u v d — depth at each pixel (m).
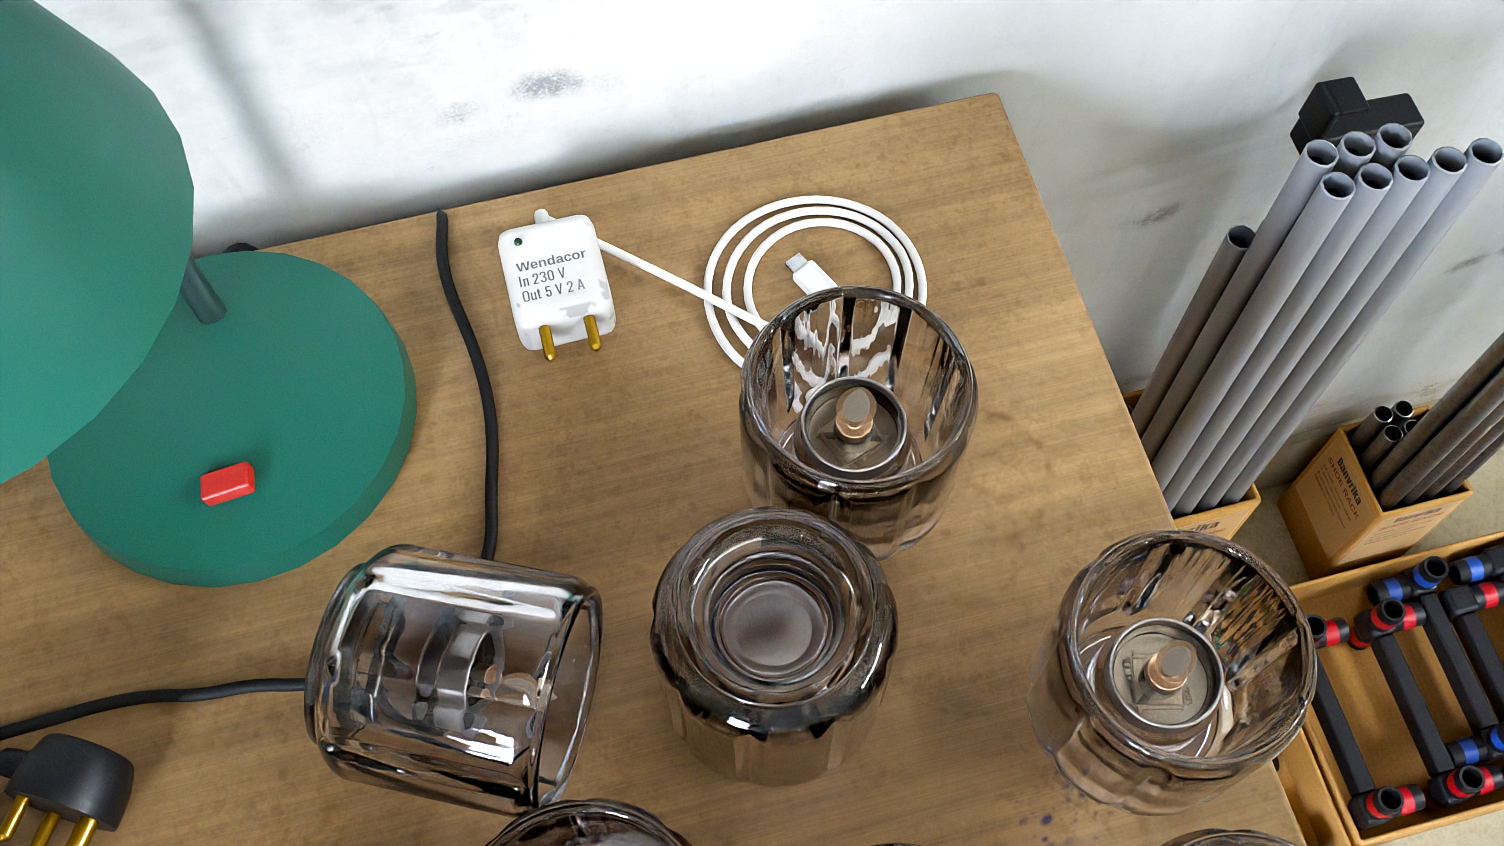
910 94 0.718
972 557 0.596
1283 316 0.776
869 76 0.696
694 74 0.662
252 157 0.635
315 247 0.659
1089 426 0.621
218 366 0.603
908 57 0.691
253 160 0.637
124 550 0.577
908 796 0.555
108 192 0.305
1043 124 0.771
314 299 0.622
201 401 0.596
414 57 0.606
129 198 0.310
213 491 0.574
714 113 0.691
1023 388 0.629
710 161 0.679
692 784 0.557
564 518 0.603
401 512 0.604
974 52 0.701
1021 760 0.561
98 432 0.595
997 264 0.656
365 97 0.620
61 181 0.292
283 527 0.580
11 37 0.288
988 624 0.584
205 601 0.587
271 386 0.599
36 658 0.577
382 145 0.650
